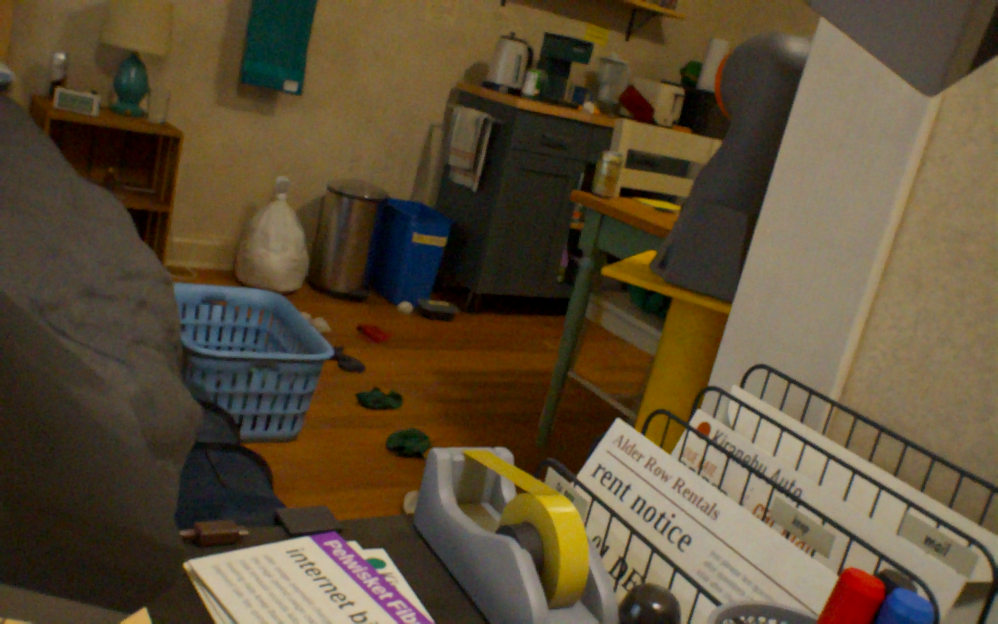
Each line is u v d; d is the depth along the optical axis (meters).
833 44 0.700
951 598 0.504
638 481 0.593
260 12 3.421
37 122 3.070
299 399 2.491
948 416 0.626
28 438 0.063
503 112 3.768
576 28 4.320
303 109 3.756
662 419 1.729
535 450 2.735
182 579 0.503
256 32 3.435
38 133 2.351
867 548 0.509
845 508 0.567
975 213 0.618
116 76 3.201
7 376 0.065
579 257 4.559
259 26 3.439
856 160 0.679
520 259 3.942
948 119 0.637
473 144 3.782
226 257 3.763
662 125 4.260
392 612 0.503
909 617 0.357
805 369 0.705
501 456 0.619
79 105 3.023
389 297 3.865
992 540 0.528
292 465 2.293
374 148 3.976
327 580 0.518
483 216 3.847
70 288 1.502
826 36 0.705
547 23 4.229
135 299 1.547
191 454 1.761
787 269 0.723
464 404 2.956
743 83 1.568
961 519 0.545
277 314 2.720
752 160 1.576
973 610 0.527
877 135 0.666
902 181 0.649
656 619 0.447
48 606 0.067
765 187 1.592
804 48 1.551
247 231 3.593
